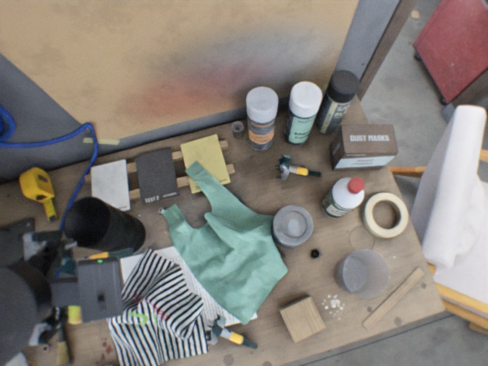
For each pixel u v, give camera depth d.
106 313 0.318
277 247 0.716
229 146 0.805
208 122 0.819
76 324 0.667
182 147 0.786
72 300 0.309
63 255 0.410
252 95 0.621
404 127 1.803
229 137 0.814
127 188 0.753
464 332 1.418
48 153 0.736
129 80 0.567
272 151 0.797
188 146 0.786
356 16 0.568
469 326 1.418
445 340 1.409
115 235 0.572
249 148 0.802
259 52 0.592
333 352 1.413
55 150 0.733
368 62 0.736
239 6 0.472
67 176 0.791
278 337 0.650
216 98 0.707
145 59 0.527
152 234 0.734
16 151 0.687
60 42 0.439
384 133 0.675
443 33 1.629
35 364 0.639
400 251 0.703
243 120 0.829
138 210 0.755
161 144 0.813
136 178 0.783
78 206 0.574
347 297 0.673
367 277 0.686
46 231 0.349
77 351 0.648
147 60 0.531
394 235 0.693
